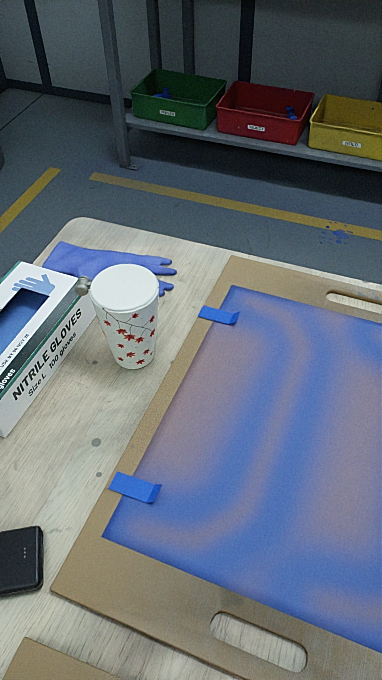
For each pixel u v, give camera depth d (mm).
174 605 569
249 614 562
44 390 764
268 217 2218
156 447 690
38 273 817
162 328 835
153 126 2318
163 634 552
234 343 800
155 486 652
